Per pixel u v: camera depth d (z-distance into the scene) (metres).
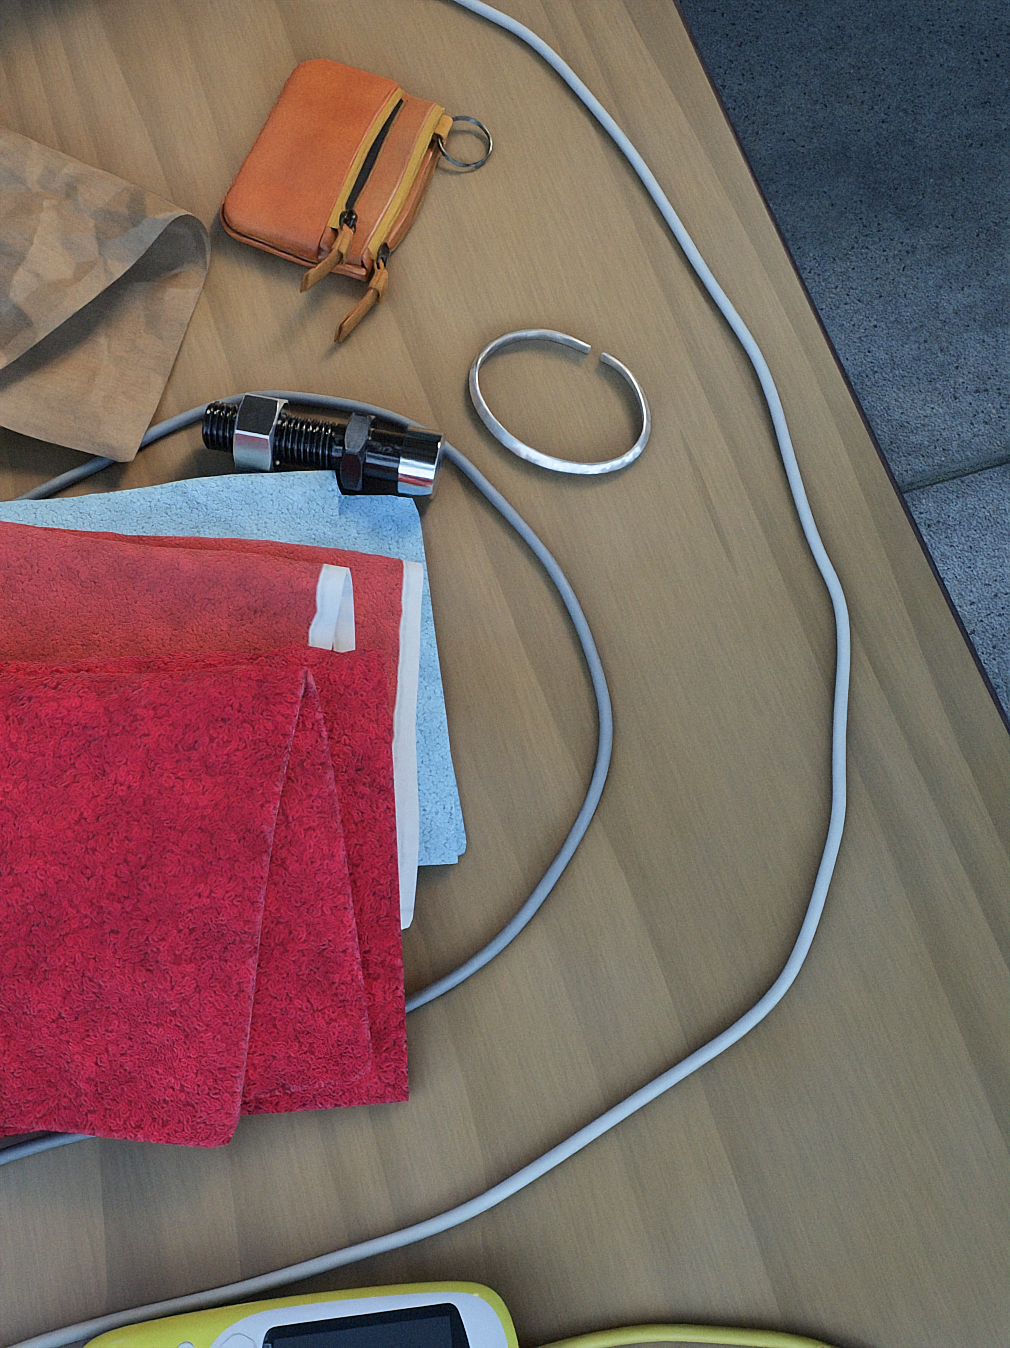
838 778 0.400
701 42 1.415
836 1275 0.359
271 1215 0.359
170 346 0.445
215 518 0.408
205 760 0.355
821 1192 0.365
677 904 0.390
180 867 0.349
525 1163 0.365
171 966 0.350
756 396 0.448
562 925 0.387
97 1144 0.364
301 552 0.399
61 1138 0.360
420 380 0.446
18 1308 0.350
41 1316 0.350
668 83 0.490
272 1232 0.358
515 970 0.382
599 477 0.436
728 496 0.435
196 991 0.351
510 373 0.448
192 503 0.409
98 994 0.350
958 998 0.384
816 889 0.389
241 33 0.491
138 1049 0.351
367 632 0.398
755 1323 0.354
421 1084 0.371
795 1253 0.360
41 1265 0.354
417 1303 0.340
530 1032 0.377
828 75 1.405
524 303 0.457
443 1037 0.375
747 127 1.380
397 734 0.390
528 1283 0.356
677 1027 0.378
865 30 1.426
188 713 0.355
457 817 0.394
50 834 0.349
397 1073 0.365
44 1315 0.350
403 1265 0.356
